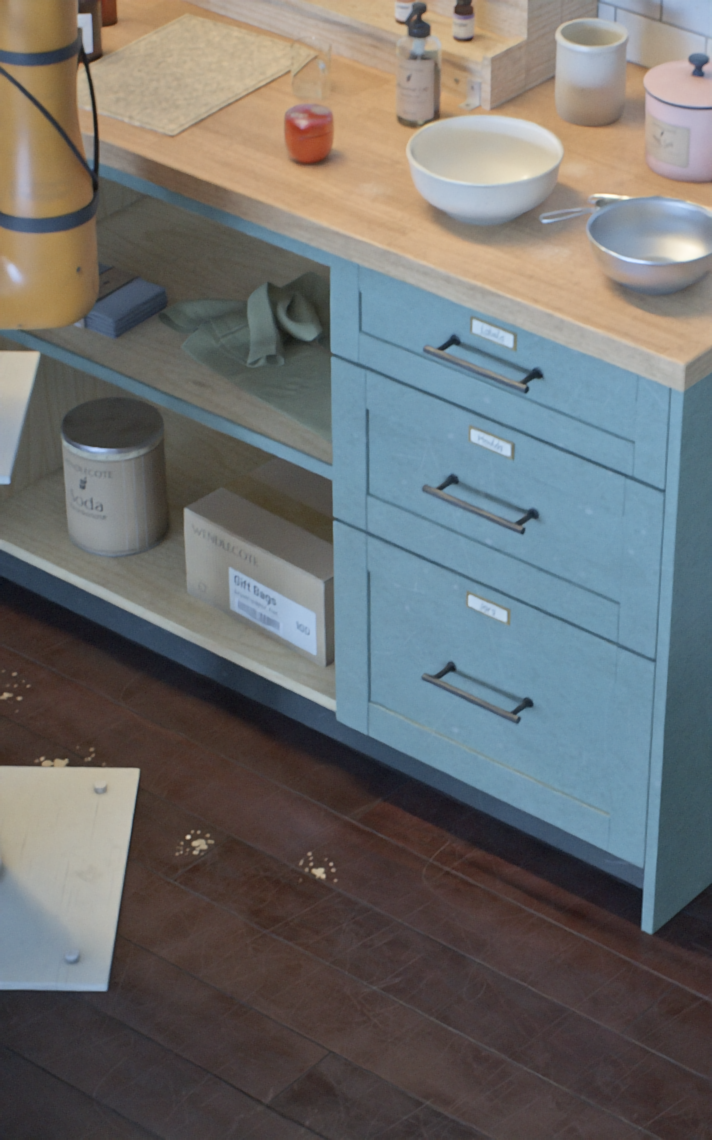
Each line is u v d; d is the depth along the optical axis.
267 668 4.631
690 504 3.998
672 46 4.432
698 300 3.953
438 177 4.014
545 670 4.262
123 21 4.546
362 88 4.394
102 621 4.897
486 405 4.084
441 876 4.457
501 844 4.519
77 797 4.542
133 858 4.459
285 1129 4.044
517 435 4.077
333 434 4.280
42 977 4.233
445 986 4.274
